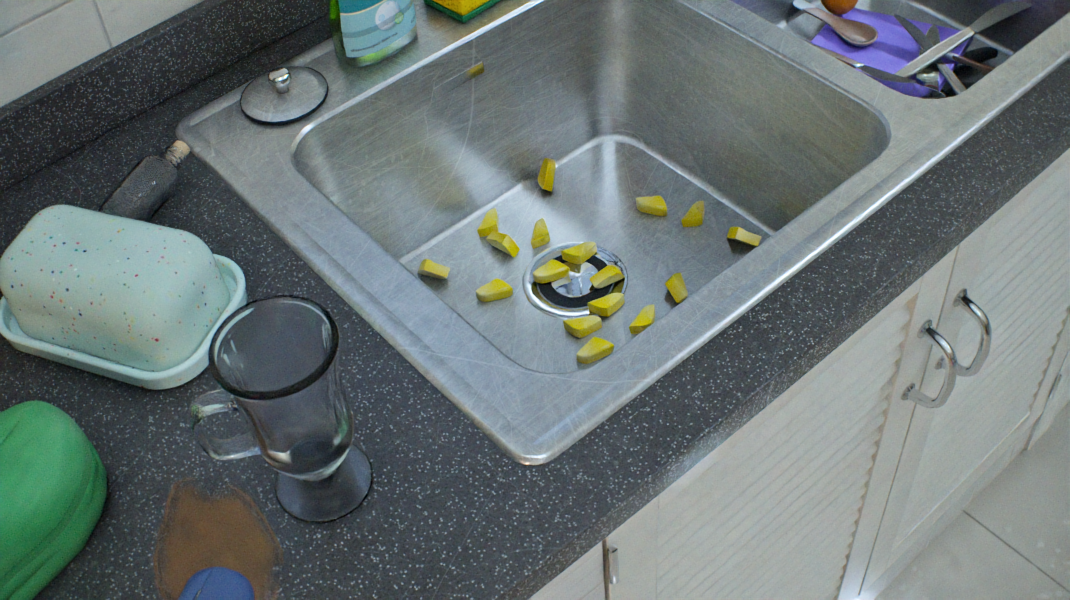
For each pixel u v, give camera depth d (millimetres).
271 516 769
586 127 1284
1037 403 1615
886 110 993
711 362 828
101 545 762
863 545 1373
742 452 955
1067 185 1171
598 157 1281
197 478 794
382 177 1125
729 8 1107
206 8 1057
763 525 1089
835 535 1277
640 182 1250
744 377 817
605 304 1121
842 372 1005
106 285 822
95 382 858
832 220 908
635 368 826
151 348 833
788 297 863
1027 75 1011
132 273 824
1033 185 1078
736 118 1147
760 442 964
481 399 818
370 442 804
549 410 808
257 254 935
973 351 1262
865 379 1060
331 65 1092
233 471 796
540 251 1193
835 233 898
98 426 830
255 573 741
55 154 1031
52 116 1008
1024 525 1669
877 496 1293
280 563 745
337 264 916
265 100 1052
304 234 941
